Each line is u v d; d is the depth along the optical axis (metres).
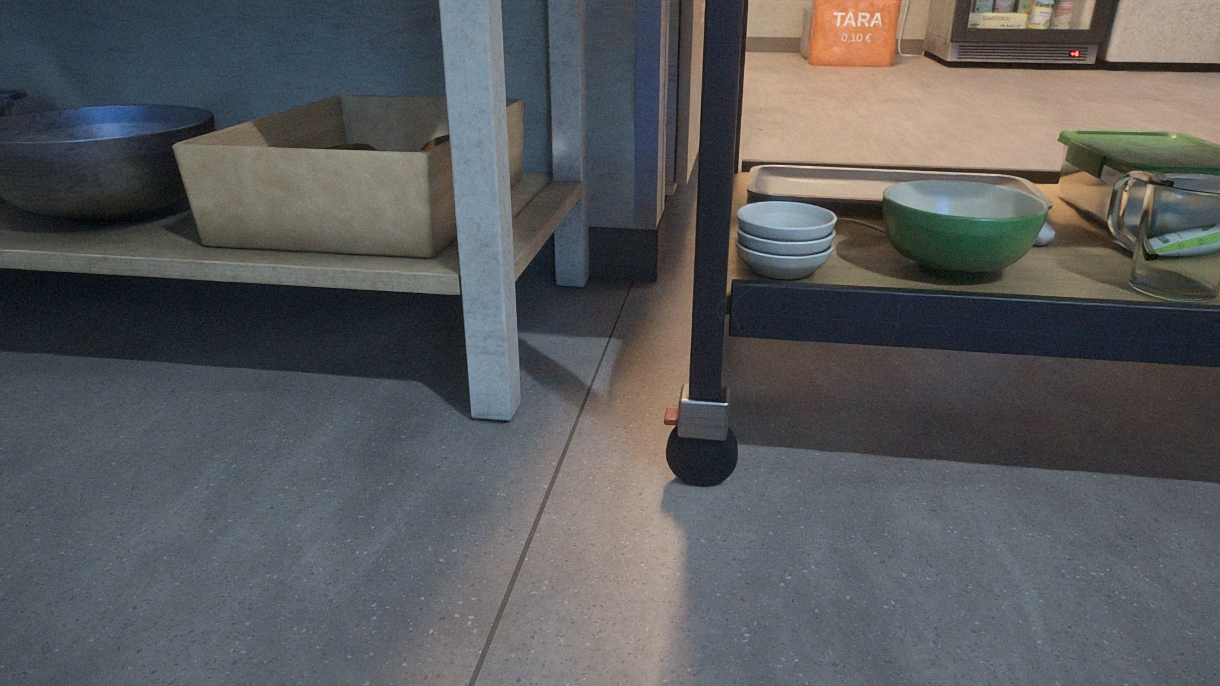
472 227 0.722
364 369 0.908
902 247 0.669
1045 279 0.677
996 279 0.677
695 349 0.650
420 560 0.616
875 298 0.614
